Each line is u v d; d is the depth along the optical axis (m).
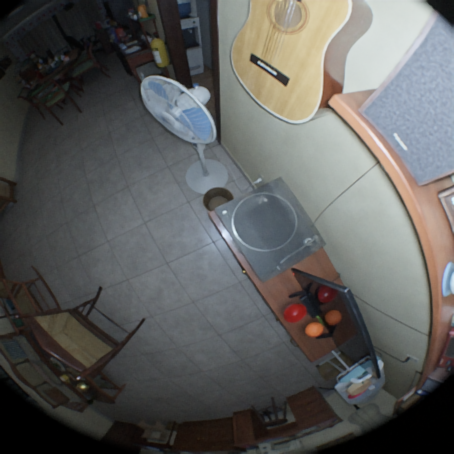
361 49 0.202
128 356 1.144
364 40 0.174
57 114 1.987
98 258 1.441
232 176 1.650
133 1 0.836
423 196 0.156
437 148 0.101
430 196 0.156
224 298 1.369
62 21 1.100
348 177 0.526
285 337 1.245
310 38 0.204
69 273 1.380
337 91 0.305
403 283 0.404
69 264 1.407
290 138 0.710
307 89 0.317
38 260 1.390
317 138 0.563
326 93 0.298
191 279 1.413
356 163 0.461
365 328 0.317
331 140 0.507
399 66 0.085
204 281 1.409
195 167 1.644
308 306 0.733
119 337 1.214
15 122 1.649
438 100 0.067
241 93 0.809
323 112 0.363
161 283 1.399
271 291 0.793
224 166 1.661
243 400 0.954
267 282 0.806
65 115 1.958
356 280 0.733
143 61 1.307
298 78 0.314
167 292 1.378
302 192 0.877
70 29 1.509
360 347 0.348
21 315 0.396
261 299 1.363
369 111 0.165
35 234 1.475
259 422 0.597
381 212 0.445
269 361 1.161
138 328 1.218
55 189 1.627
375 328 0.630
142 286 1.385
